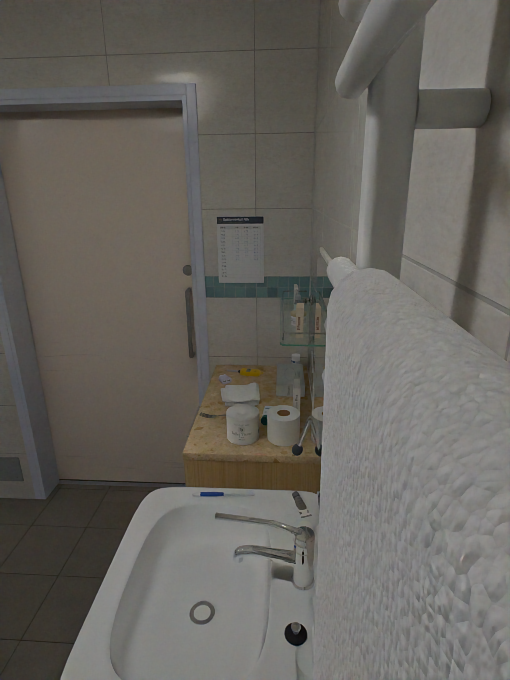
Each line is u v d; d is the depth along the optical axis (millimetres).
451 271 334
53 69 1748
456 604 61
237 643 982
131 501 2437
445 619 64
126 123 1948
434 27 378
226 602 1083
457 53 327
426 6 150
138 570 1078
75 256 2164
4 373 2220
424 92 275
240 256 1936
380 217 294
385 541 98
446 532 68
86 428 2490
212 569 1177
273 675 808
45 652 1639
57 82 1763
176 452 2502
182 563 1194
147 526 1173
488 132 276
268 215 1877
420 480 80
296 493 1261
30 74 1760
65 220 2109
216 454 1393
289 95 1721
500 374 93
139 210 2070
